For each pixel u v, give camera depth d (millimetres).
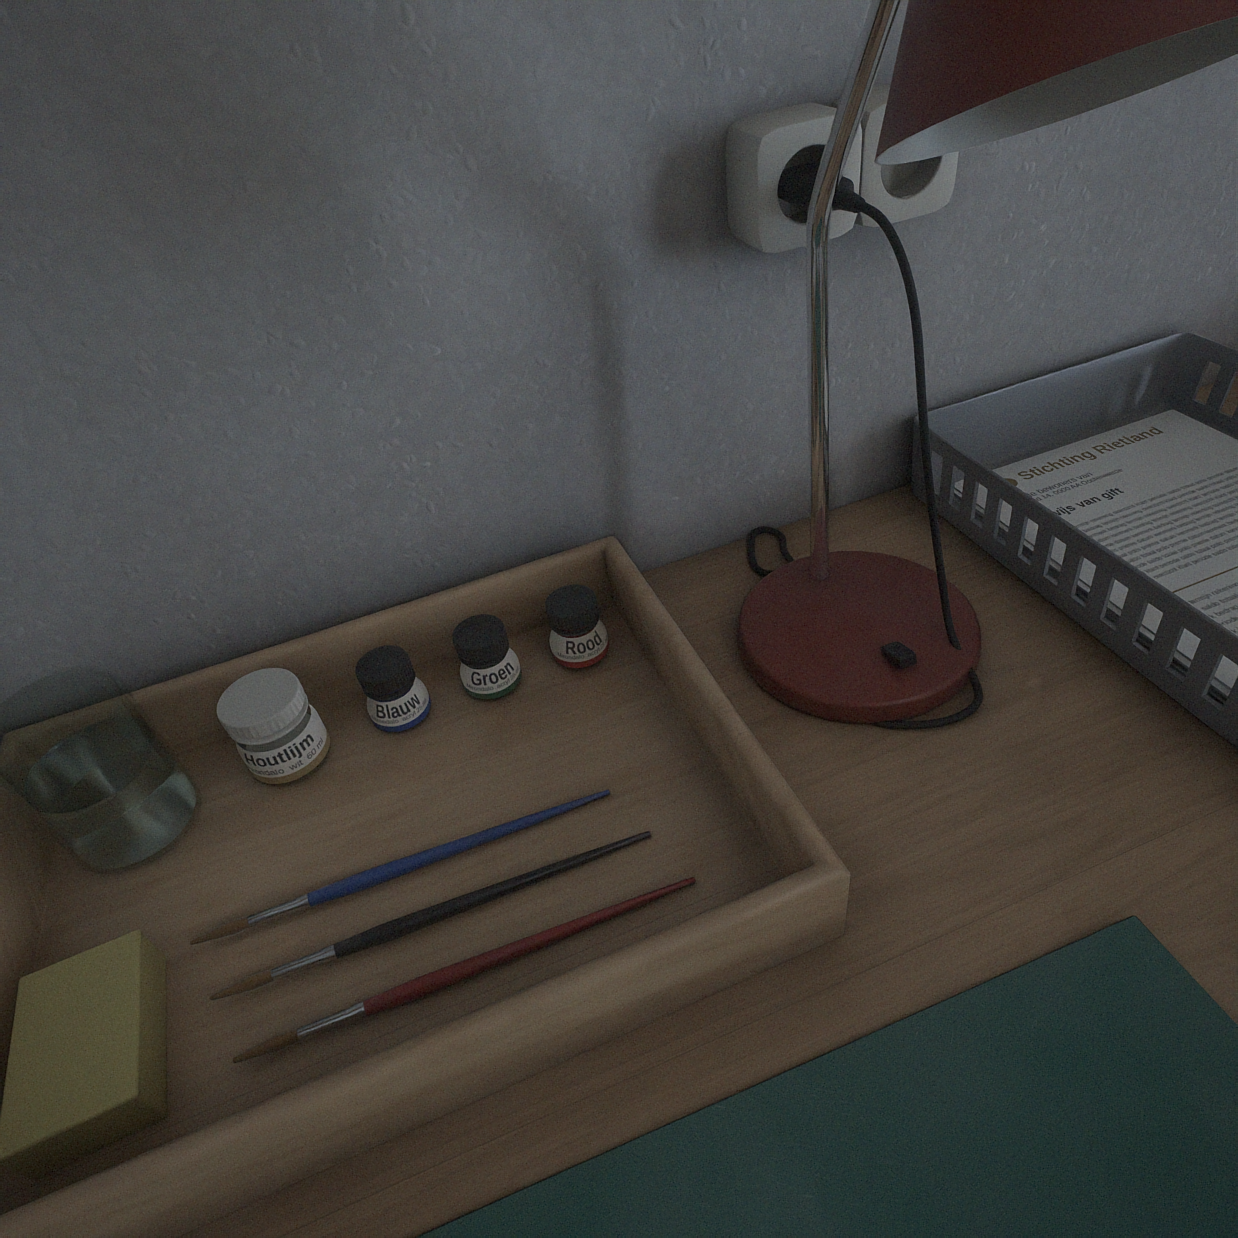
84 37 351
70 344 414
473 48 400
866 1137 333
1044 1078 341
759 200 455
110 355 423
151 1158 311
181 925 440
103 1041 369
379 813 480
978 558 592
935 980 378
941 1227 309
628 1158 337
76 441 440
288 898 445
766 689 517
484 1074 351
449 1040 331
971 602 560
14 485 442
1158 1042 346
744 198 467
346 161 409
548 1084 365
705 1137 340
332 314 448
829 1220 314
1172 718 470
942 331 596
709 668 544
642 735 500
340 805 488
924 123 253
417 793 488
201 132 383
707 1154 335
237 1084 375
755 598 563
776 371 567
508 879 431
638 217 475
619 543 569
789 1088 349
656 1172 333
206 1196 328
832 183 407
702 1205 322
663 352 530
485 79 410
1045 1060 346
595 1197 329
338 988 404
